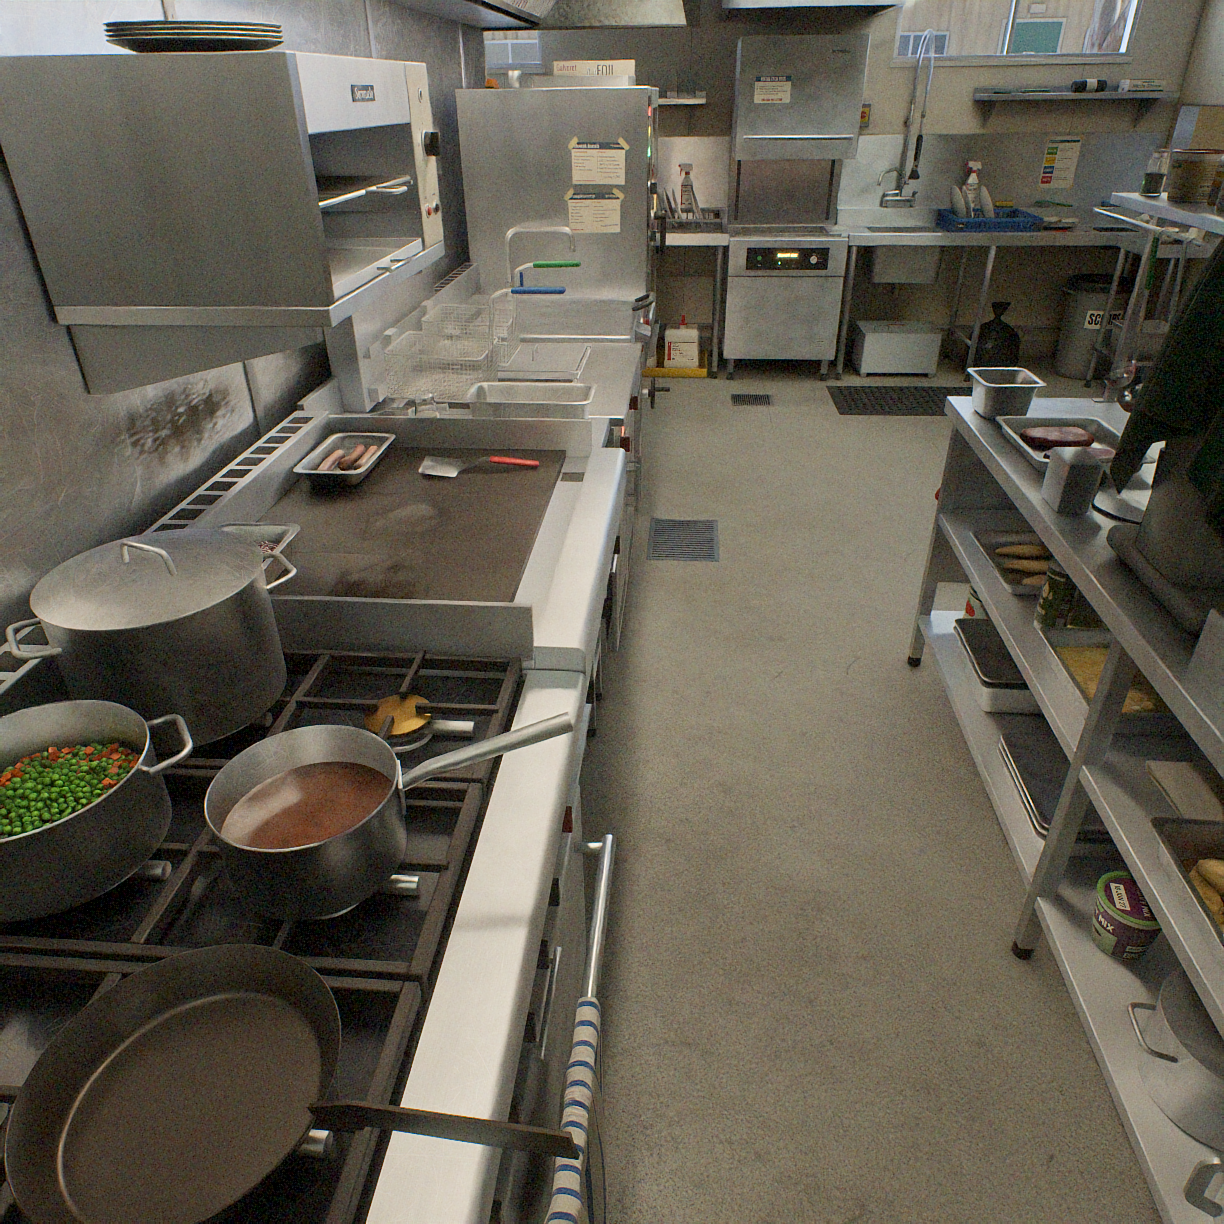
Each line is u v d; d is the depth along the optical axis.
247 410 2.014
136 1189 0.704
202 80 1.198
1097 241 5.238
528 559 1.685
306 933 0.985
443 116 3.482
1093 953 1.730
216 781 0.969
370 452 2.076
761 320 5.621
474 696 1.367
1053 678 1.911
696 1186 1.559
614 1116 1.667
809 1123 1.651
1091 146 5.584
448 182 3.586
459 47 3.681
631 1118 1.663
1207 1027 1.407
